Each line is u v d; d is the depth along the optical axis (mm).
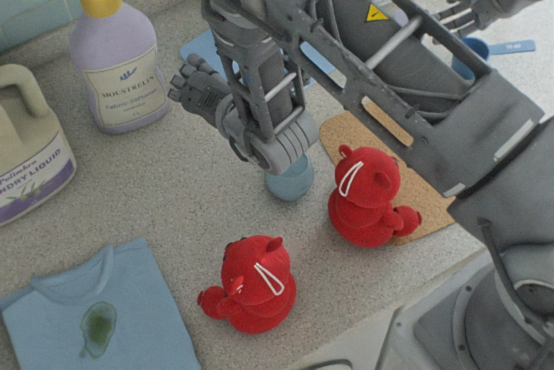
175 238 1070
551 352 616
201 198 1101
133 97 1098
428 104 576
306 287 1033
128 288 1020
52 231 1077
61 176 1085
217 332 1002
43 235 1074
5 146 964
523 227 547
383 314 1039
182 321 992
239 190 1108
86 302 1015
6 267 1051
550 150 551
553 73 1208
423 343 744
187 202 1098
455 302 732
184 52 1229
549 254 538
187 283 1037
